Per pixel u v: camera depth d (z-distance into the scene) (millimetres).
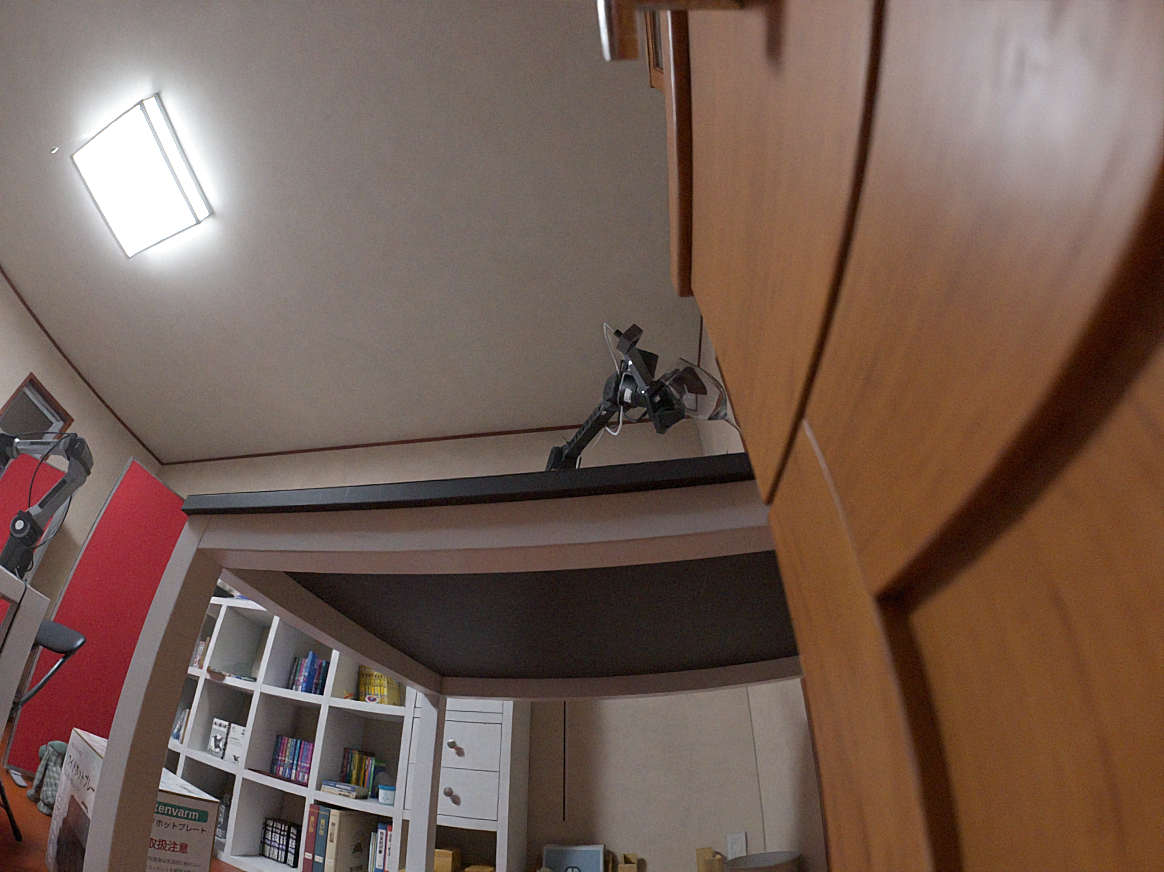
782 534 142
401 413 2608
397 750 1580
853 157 71
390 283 1959
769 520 156
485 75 1314
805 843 867
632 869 1041
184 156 1363
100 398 2420
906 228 61
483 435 2721
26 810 528
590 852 1203
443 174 1593
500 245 1840
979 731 51
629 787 1427
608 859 1224
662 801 1373
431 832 774
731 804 1321
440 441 2749
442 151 1522
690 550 377
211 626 1979
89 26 804
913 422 68
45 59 811
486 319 2128
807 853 840
